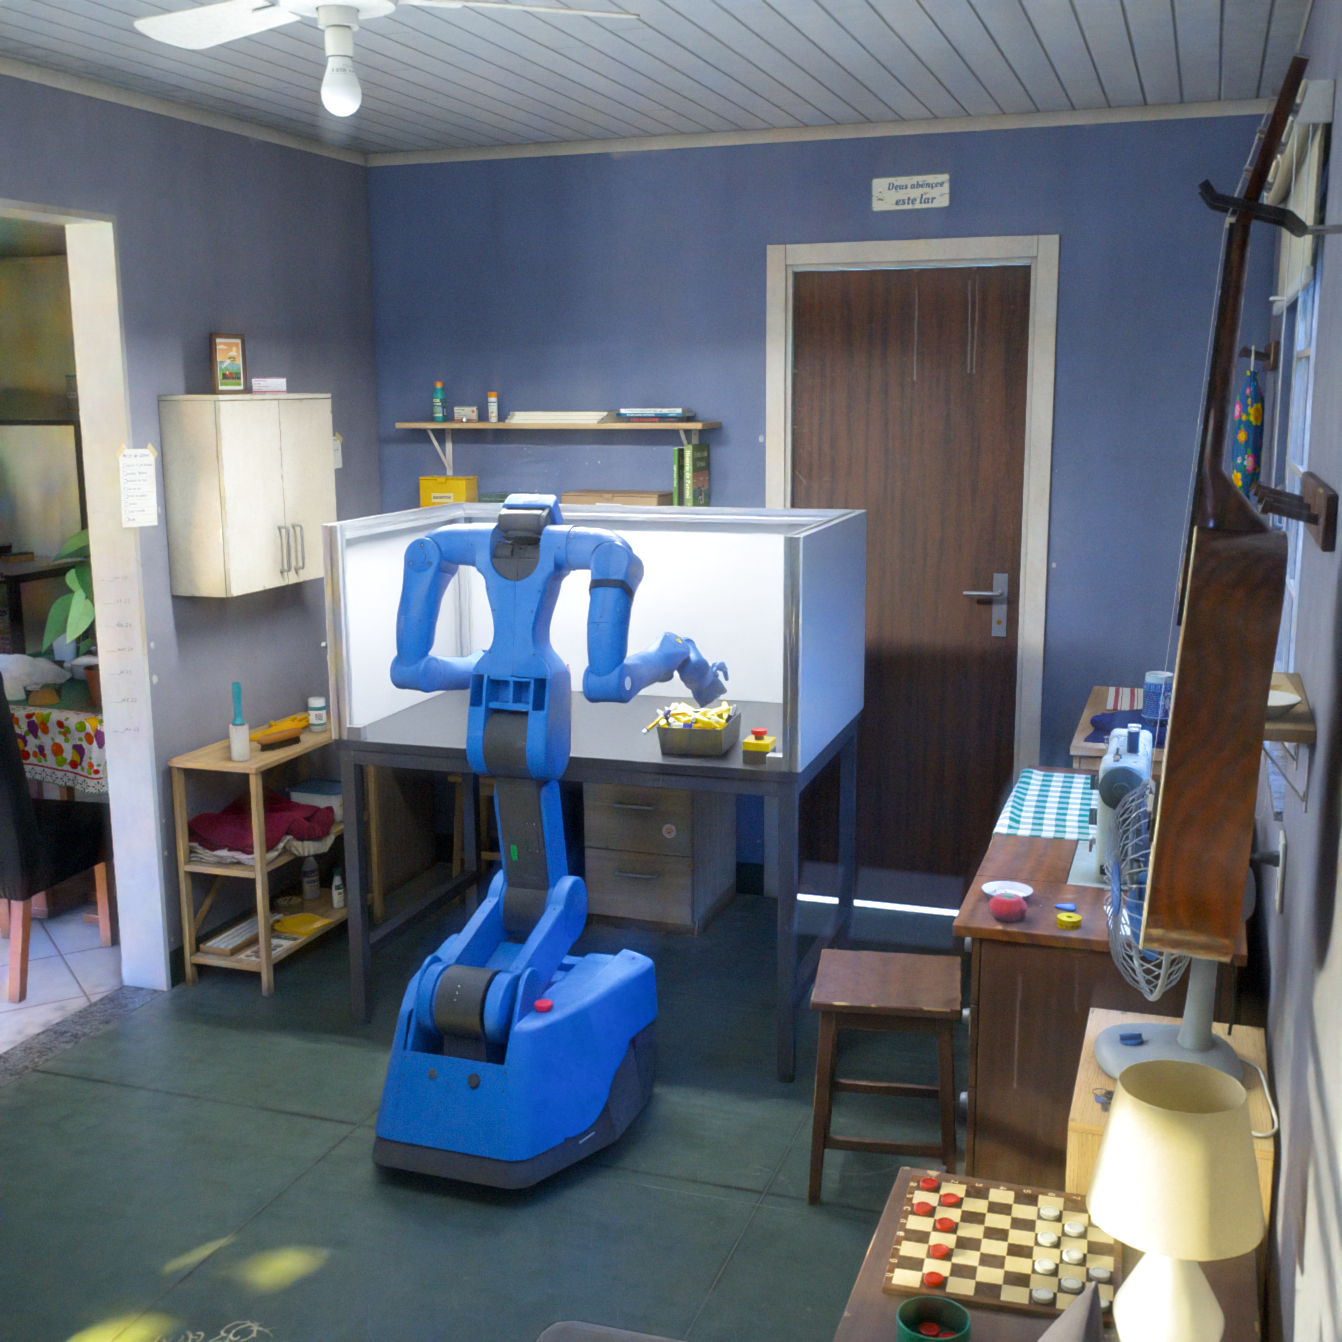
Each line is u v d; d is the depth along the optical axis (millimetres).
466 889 4780
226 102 4287
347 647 4033
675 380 5041
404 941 4852
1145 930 1666
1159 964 2674
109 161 4045
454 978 3334
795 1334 2833
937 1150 3216
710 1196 3315
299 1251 3116
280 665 4930
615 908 4879
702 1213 3248
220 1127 3641
